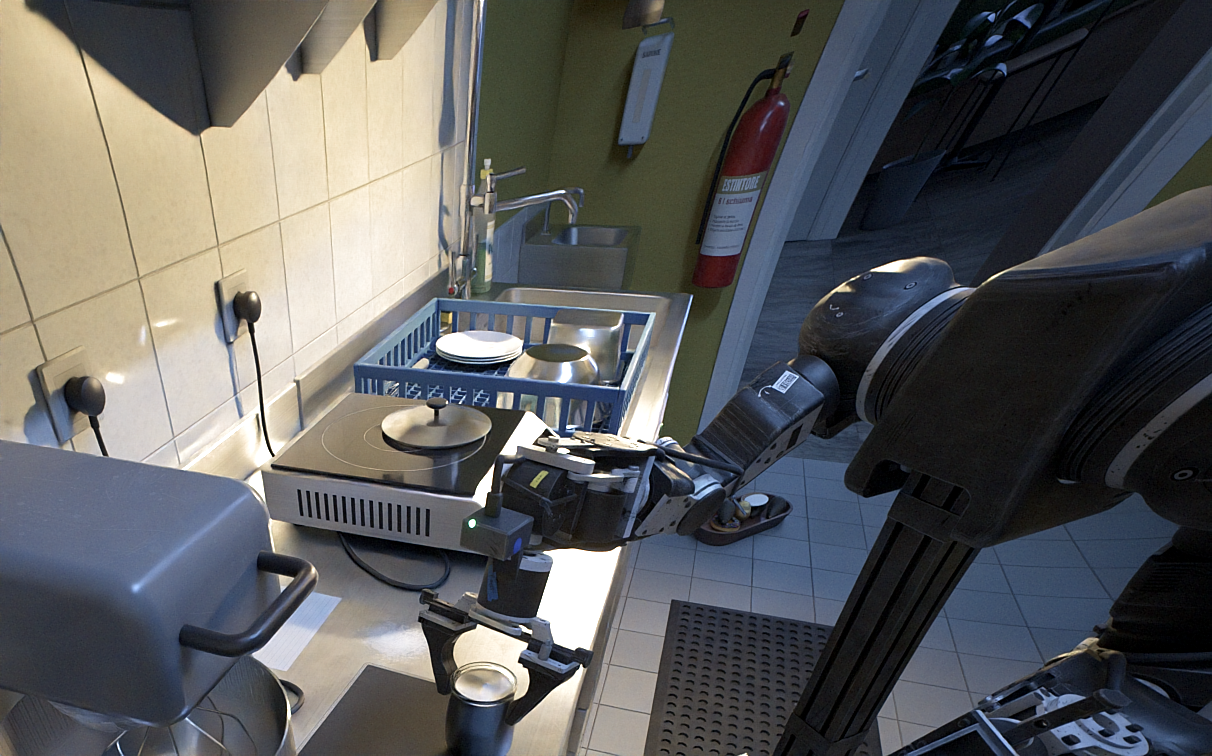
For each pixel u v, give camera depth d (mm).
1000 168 6406
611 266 2623
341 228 1385
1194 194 608
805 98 2576
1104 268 557
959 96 6990
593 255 2621
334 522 1065
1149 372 554
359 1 1100
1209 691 602
